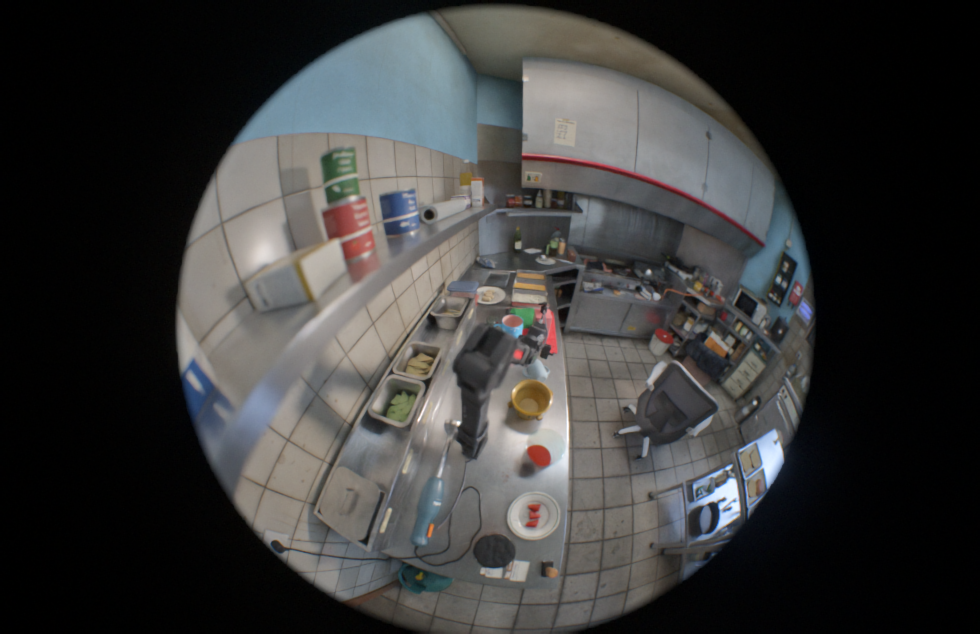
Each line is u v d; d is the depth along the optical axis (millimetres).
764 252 770
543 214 1812
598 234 2201
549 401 606
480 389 347
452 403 698
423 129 577
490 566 205
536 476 487
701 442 1041
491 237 1875
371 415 499
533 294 1287
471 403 387
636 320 2107
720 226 945
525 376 750
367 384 573
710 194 806
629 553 530
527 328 1035
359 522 246
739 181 555
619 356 2042
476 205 935
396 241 400
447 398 714
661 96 467
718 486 439
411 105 437
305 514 202
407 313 807
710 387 1498
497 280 1485
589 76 564
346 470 348
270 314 177
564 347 2182
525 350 507
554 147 1017
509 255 1960
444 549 299
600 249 2316
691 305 1655
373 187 459
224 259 110
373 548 208
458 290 1049
